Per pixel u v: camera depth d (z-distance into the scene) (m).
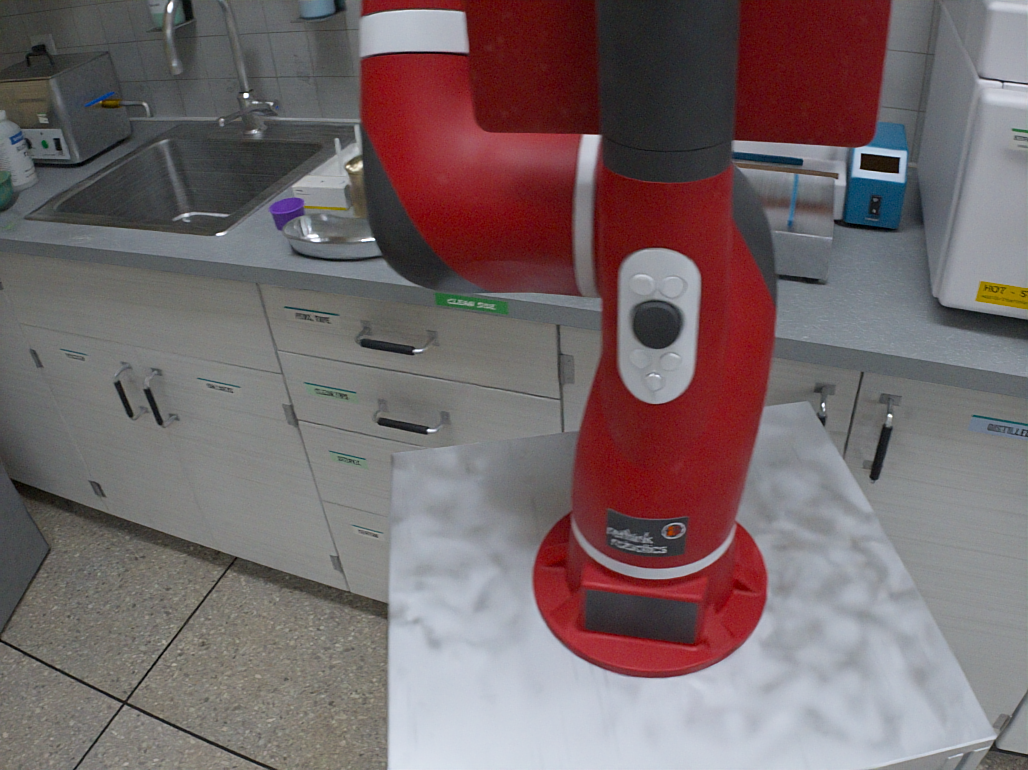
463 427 1.293
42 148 1.680
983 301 0.900
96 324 1.508
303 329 1.296
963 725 0.573
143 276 1.369
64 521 2.086
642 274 0.496
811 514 0.767
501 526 0.791
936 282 0.957
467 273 0.601
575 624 0.676
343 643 1.729
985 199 0.832
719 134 0.450
